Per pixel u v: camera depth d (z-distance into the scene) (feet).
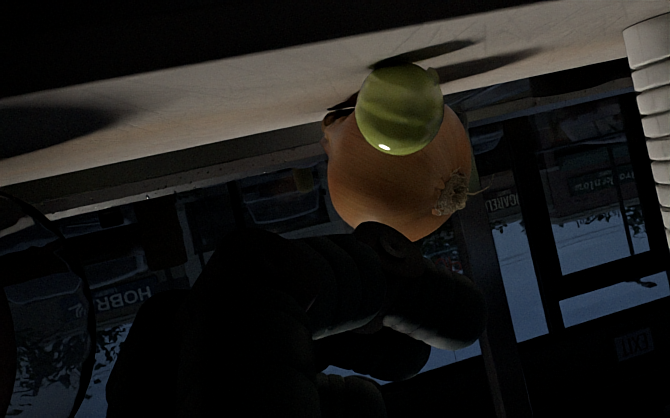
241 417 0.268
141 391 0.334
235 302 0.313
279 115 1.150
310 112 1.219
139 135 0.987
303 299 0.337
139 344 0.356
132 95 0.660
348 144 1.072
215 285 0.327
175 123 0.945
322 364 0.460
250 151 3.235
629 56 1.042
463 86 1.403
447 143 1.092
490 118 3.529
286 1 0.610
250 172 3.229
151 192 3.114
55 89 0.565
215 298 0.315
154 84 0.630
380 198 1.060
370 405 0.480
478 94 2.354
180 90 0.693
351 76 0.876
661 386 16.320
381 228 0.432
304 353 0.311
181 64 0.588
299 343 0.312
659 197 1.054
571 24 0.860
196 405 0.279
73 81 0.566
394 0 0.635
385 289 0.402
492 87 2.180
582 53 1.277
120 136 0.949
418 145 0.835
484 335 3.907
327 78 0.845
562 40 1.005
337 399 0.472
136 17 0.580
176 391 0.310
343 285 0.373
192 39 0.590
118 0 0.699
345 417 0.471
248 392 0.277
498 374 3.871
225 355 0.290
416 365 0.472
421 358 0.473
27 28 0.677
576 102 3.663
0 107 0.577
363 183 1.061
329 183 1.110
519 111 3.568
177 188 3.147
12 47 0.555
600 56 1.433
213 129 1.134
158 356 0.352
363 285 0.387
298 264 0.355
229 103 0.869
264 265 0.337
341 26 0.622
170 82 0.638
